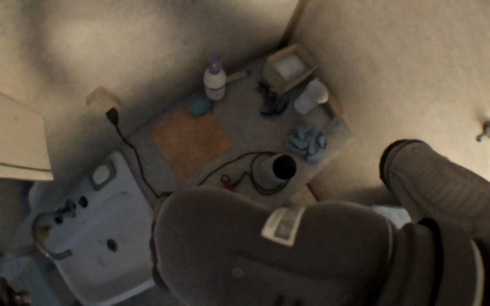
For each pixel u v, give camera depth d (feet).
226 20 1.181
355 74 1.633
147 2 0.630
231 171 1.790
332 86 2.053
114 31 0.638
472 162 0.695
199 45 1.281
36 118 0.483
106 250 1.719
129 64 0.940
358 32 1.273
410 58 0.965
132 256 1.801
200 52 1.375
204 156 1.758
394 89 1.296
